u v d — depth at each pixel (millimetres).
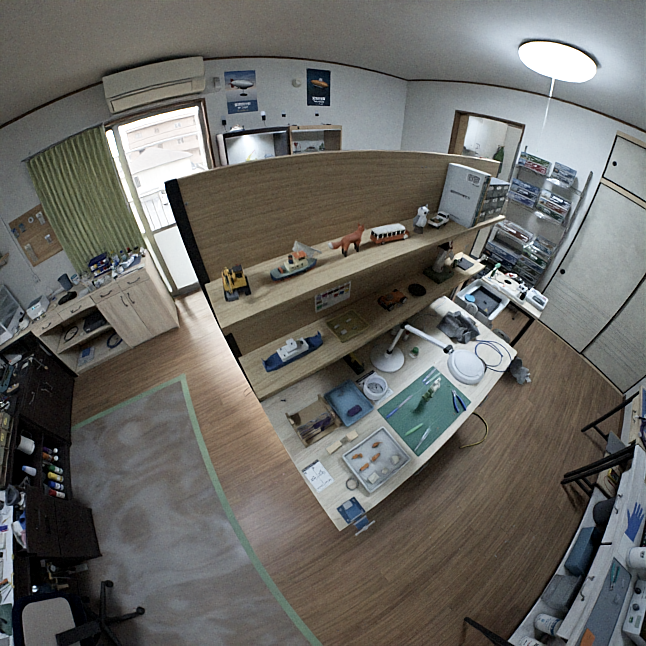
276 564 883
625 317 1330
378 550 954
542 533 818
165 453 1300
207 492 1158
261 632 545
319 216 572
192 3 408
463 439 1431
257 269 537
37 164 787
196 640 424
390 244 633
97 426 1325
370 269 546
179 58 996
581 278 1681
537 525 873
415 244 640
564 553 649
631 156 781
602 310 1547
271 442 1448
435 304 1405
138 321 1824
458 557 856
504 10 357
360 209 633
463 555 859
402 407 932
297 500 1181
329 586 797
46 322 1183
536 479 1116
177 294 2522
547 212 1597
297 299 467
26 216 931
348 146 2522
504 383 1739
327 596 750
